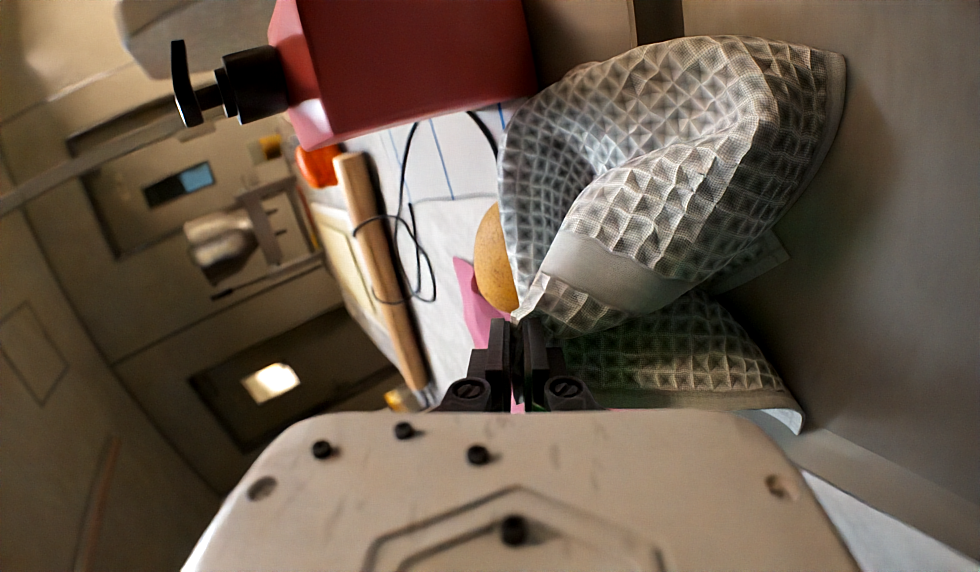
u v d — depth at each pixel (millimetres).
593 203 130
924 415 91
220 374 2603
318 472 54
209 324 2364
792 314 134
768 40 89
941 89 57
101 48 1424
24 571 594
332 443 61
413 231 446
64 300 1666
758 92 88
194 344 2328
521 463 54
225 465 2672
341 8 126
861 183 93
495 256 216
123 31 326
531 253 186
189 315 2262
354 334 3222
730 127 100
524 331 129
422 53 152
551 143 182
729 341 144
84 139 1612
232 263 1196
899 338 96
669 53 108
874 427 112
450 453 57
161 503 1798
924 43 55
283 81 141
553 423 63
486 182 283
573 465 53
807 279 124
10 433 859
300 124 167
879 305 100
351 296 1024
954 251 71
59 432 1191
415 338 652
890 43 65
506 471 53
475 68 170
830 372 126
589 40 159
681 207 111
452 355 542
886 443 108
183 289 2196
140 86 1662
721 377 138
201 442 2508
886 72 70
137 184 1917
